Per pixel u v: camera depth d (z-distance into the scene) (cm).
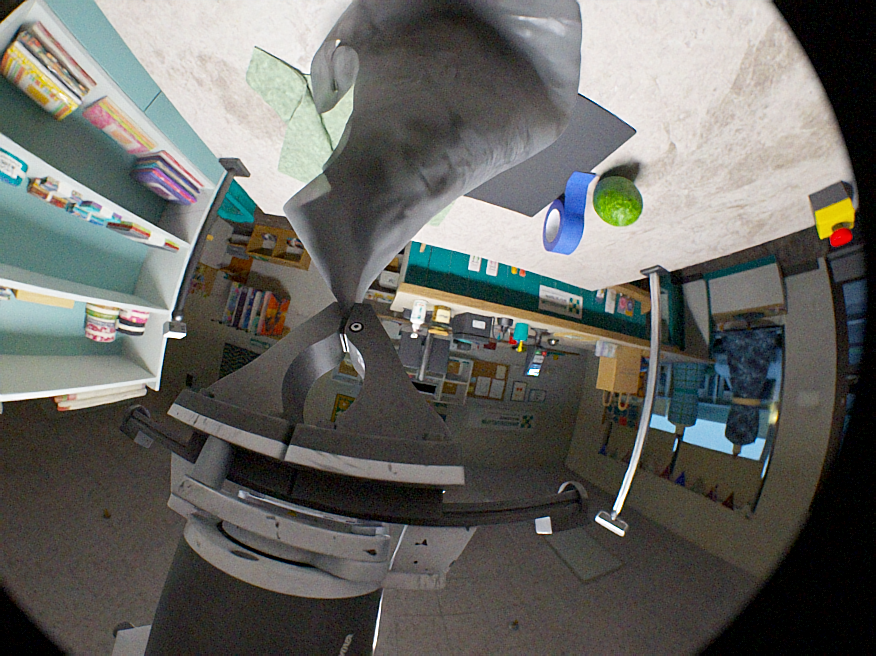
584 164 23.4
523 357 298.0
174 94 22.3
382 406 6.4
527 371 101.5
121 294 67.6
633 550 67.3
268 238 297.1
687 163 13.7
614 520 26.1
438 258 98.1
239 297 238.0
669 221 23.8
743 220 12.0
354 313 10.2
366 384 7.1
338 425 5.8
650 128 13.7
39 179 22.5
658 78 8.6
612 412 201.4
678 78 7.0
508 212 41.2
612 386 94.2
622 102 13.3
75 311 48.6
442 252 98.7
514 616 50.7
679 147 12.9
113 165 52.7
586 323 93.7
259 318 246.8
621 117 14.9
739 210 11.7
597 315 94.6
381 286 294.6
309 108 24.7
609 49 9.3
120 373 58.6
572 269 55.5
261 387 6.8
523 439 274.5
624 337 87.0
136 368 69.3
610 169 22.2
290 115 26.9
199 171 76.0
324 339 8.9
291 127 28.6
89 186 45.4
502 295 95.6
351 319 9.9
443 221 51.5
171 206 87.0
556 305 95.1
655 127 13.2
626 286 84.6
